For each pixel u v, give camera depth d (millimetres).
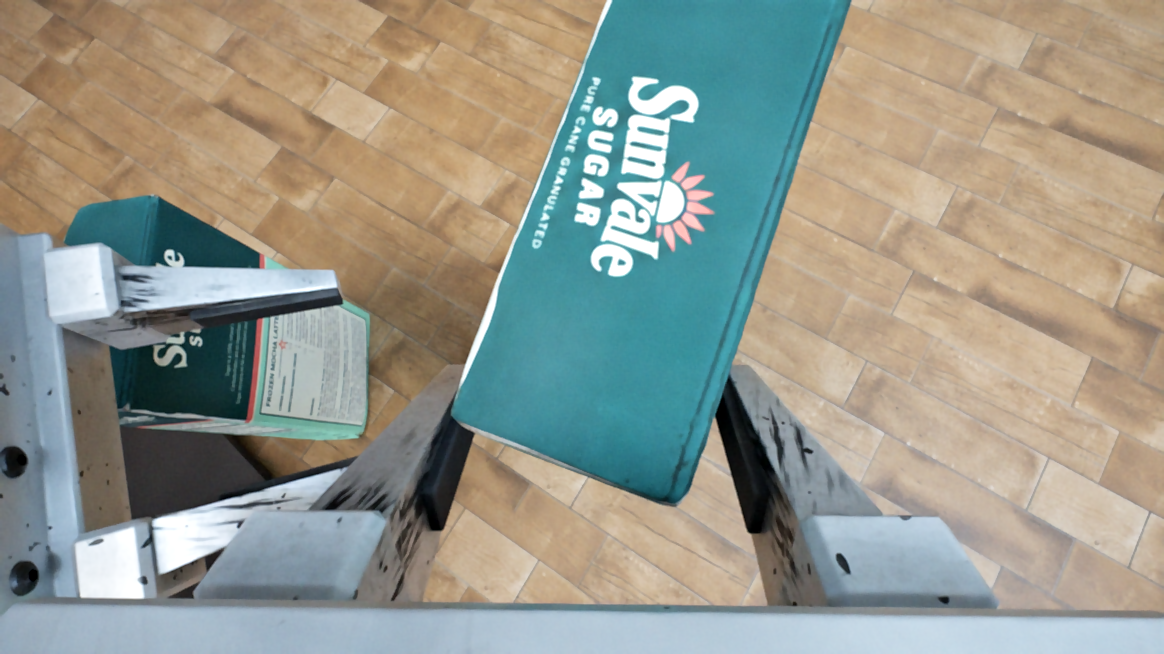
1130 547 301
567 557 326
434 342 369
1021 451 319
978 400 328
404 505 68
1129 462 312
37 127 449
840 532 56
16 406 99
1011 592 301
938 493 317
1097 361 328
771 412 83
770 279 359
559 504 334
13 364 100
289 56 445
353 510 61
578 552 326
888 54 396
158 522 103
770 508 72
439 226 392
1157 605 293
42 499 100
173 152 430
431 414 84
